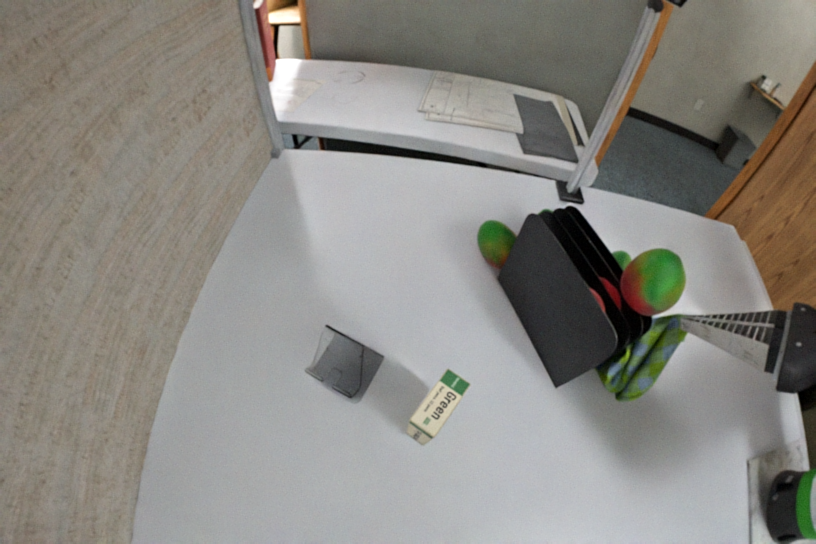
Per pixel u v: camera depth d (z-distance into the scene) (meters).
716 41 1.696
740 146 2.185
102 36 0.183
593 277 0.350
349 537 0.315
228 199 0.537
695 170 2.226
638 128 2.459
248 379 0.414
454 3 0.886
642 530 0.318
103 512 0.210
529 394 0.438
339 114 0.816
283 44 1.928
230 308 0.471
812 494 0.215
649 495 0.349
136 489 0.285
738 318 0.251
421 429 0.272
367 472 0.365
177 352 0.418
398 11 0.928
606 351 0.321
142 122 0.293
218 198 0.504
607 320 0.311
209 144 0.448
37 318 0.171
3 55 0.086
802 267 0.817
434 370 0.450
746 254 0.657
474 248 0.576
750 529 0.278
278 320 0.470
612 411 0.426
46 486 0.141
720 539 0.284
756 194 1.118
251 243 0.545
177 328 0.423
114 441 0.266
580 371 0.373
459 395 0.289
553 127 0.856
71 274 0.219
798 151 0.813
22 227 0.149
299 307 0.485
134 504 0.272
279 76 0.954
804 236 0.811
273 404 0.399
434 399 0.285
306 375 0.428
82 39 0.159
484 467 0.378
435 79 0.967
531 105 0.921
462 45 1.012
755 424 0.398
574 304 0.360
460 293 0.523
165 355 0.393
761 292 0.586
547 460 0.385
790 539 0.220
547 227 0.374
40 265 0.175
